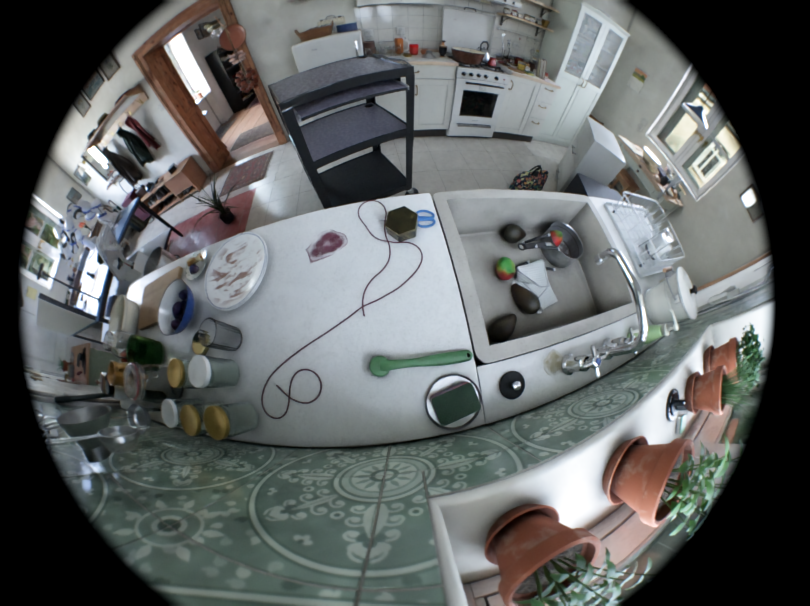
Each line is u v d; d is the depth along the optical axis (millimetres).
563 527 92
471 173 1767
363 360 431
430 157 1848
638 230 519
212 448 297
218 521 96
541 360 412
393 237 513
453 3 706
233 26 515
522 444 245
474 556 133
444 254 497
